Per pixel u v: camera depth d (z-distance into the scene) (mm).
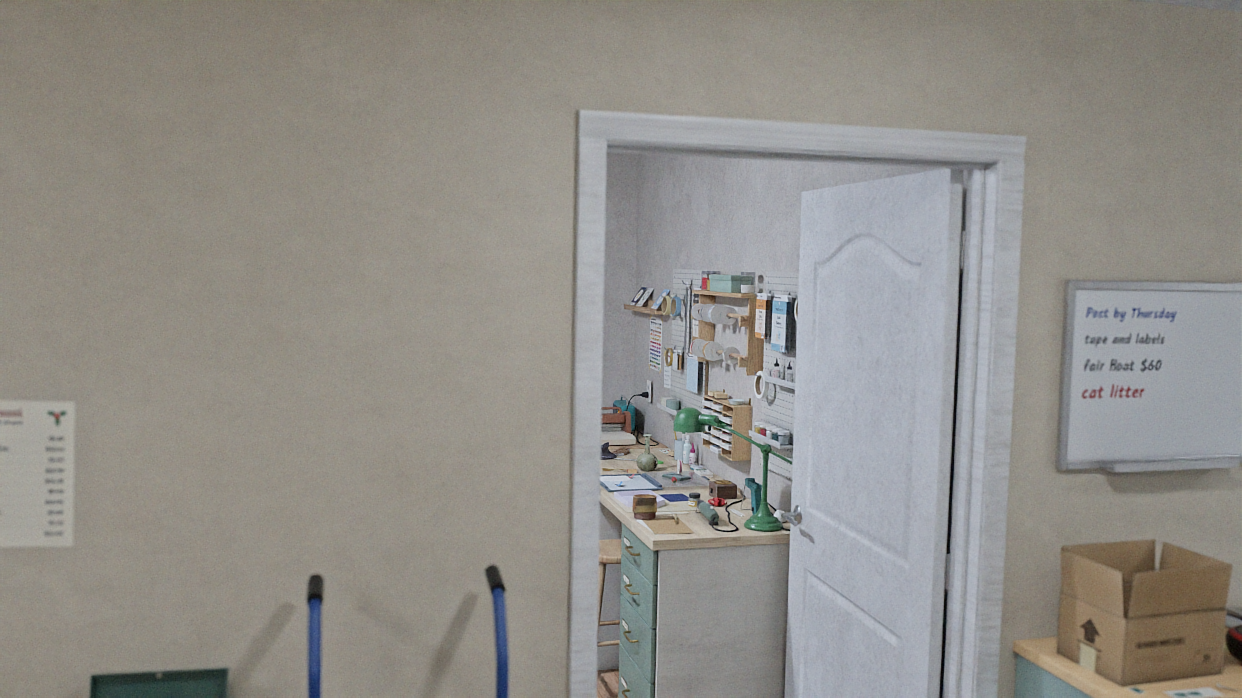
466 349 2163
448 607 2199
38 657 2005
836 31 2309
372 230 2096
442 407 2161
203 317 2029
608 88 2192
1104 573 2303
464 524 2193
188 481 2048
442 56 2101
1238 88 2591
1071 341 2510
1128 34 2498
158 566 2047
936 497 2618
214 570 2074
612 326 5941
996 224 2450
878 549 2931
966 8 2384
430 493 2169
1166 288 2567
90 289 1974
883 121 2355
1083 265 2519
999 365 2470
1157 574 2257
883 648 2895
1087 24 2467
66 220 1954
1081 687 2314
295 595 2118
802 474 3449
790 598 3548
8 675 1994
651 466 4659
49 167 1939
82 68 1939
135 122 1970
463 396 2170
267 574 2101
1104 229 2526
